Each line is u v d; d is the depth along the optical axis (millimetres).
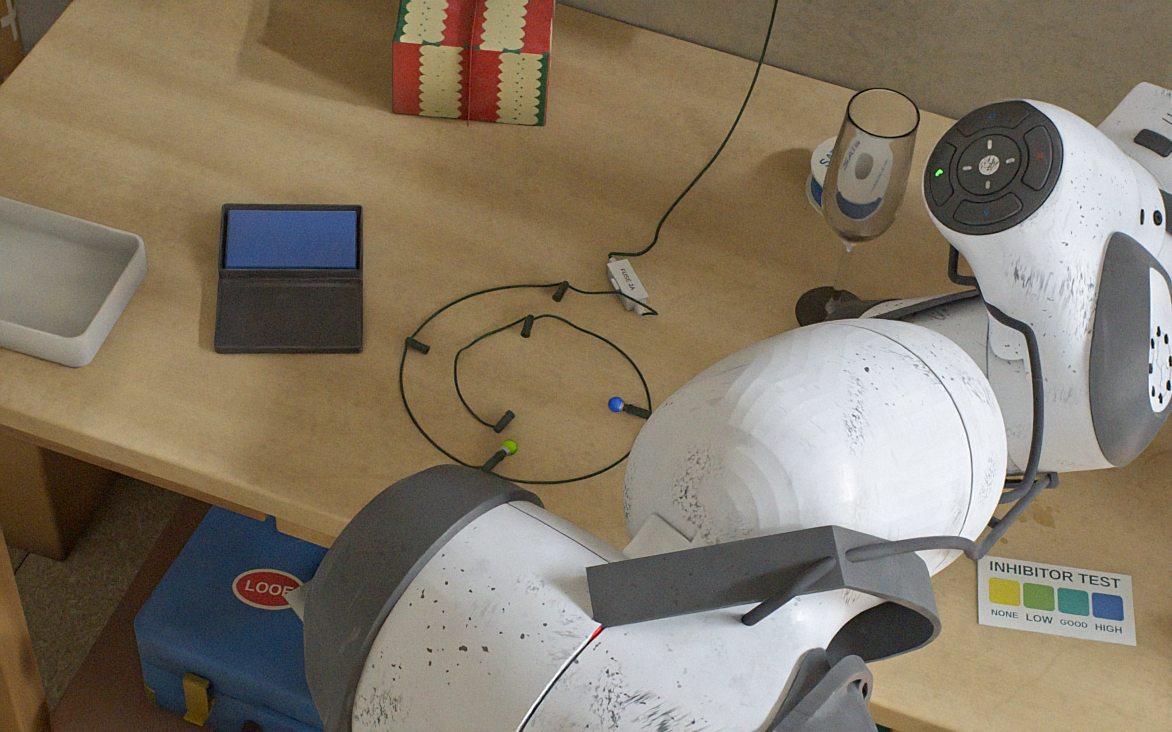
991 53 1684
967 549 723
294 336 1519
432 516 684
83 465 2233
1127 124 1070
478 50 1630
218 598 1900
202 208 1600
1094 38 1640
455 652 660
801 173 1681
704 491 677
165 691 1933
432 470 709
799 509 669
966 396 756
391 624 673
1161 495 1493
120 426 1456
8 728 1959
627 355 1535
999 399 959
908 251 1633
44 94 1667
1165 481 1502
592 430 1489
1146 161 1057
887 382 718
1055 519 1471
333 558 691
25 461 2127
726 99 1732
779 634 670
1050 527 1466
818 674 662
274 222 1577
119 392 1476
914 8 1677
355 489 1437
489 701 652
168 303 1534
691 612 657
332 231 1576
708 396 689
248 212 1582
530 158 1667
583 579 670
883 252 1630
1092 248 950
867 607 731
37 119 1648
